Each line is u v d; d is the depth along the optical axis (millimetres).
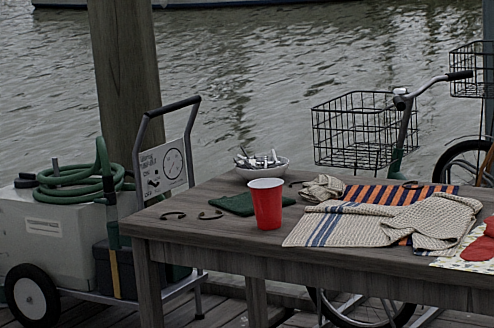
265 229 2644
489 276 2238
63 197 4092
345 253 2433
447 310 4183
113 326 4284
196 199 2967
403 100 3536
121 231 2817
